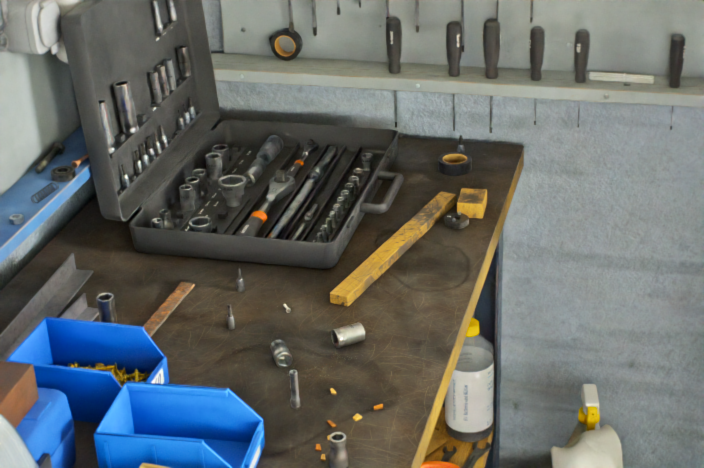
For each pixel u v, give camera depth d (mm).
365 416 1541
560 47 2151
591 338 2421
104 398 1529
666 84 2091
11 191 1817
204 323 1748
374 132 2215
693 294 2330
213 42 2346
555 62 2165
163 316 1761
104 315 1666
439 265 1869
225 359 1665
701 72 2110
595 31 2124
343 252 1916
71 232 2010
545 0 2122
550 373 2479
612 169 2258
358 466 1455
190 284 1838
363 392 1586
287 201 2045
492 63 2129
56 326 1627
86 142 1868
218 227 1985
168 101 2145
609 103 2205
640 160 2237
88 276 1874
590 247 2336
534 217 2337
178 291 1822
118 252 1944
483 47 2185
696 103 2053
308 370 1635
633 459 2521
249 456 1419
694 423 2451
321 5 2225
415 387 1591
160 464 1403
